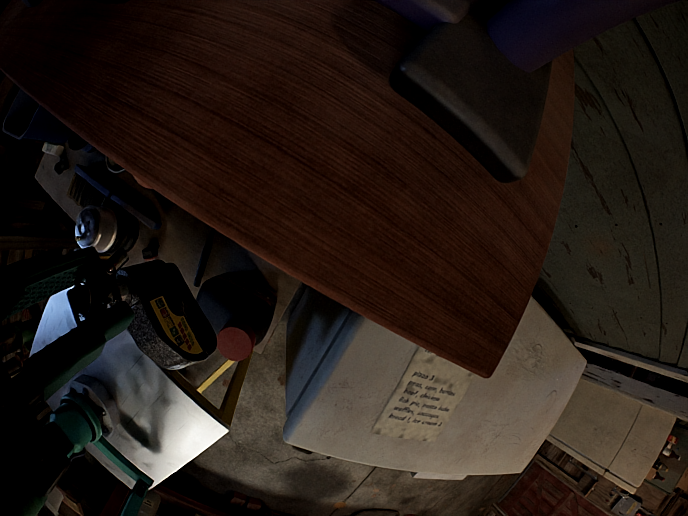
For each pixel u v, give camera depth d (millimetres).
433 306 63
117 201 322
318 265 55
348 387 434
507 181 58
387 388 454
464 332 67
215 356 1159
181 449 435
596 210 281
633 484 474
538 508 1507
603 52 90
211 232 401
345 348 428
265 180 51
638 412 794
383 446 466
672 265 189
